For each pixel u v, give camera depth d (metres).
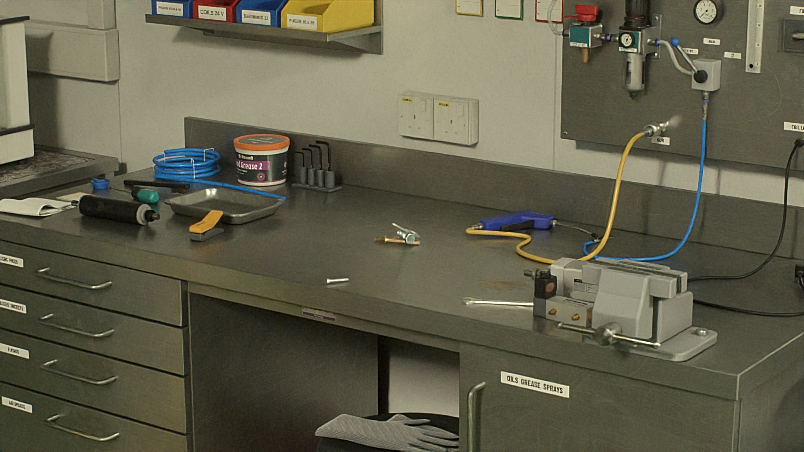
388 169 3.399
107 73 3.848
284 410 3.280
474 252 2.972
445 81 3.369
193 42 3.735
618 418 2.513
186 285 2.995
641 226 3.092
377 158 3.409
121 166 3.945
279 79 3.615
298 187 3.441
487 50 3.297
